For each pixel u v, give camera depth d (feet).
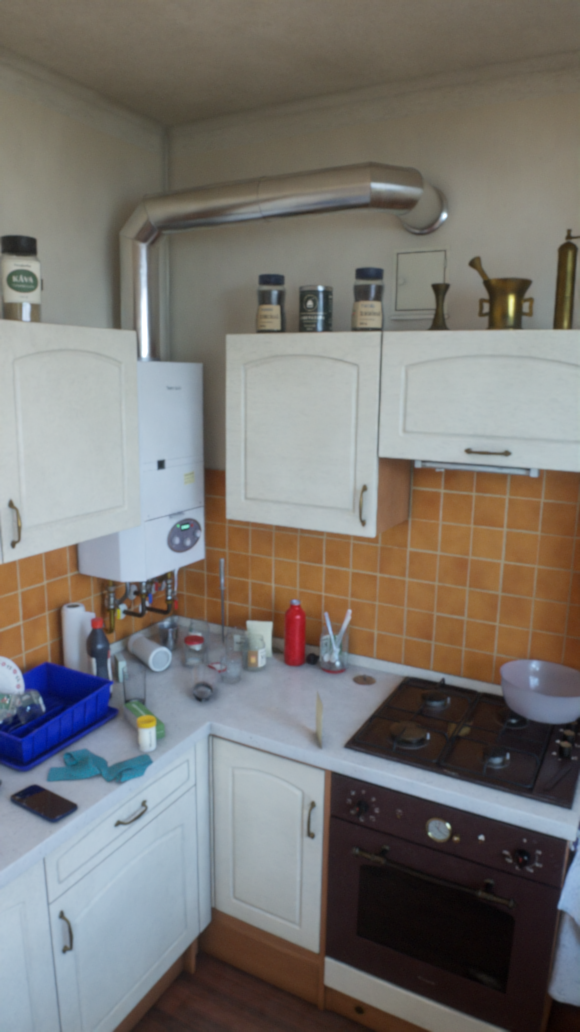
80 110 6.718
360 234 6.973
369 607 7.595
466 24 5.324
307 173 6.083
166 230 6.853
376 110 6.682
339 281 7.165
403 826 5.662
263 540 8.118
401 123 6.588
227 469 7.003
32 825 4.843
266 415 6.684
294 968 6.551
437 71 6.209
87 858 5.181
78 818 4.958
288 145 7.185
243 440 6.871
